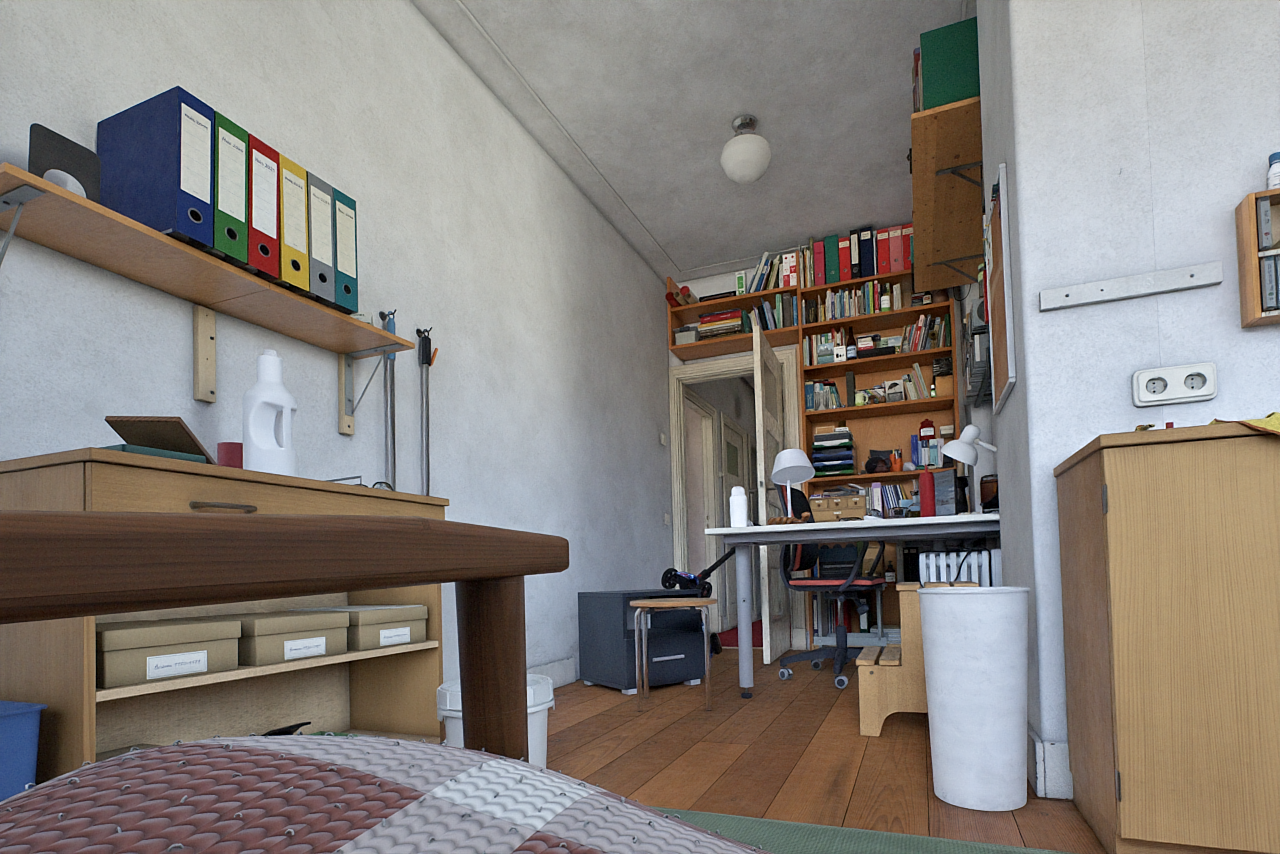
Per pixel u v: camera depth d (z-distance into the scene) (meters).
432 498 1.880
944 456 3.970
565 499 3.422
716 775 1.765
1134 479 1.118
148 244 1.388
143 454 1.213
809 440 4.401
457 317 2.656
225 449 1.527
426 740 1.879
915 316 4.131
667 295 4.553
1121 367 1.490
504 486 2.920
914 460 4.121
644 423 4.456
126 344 1.530
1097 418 1.505
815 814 1.459
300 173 1.650
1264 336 1.394
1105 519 1.139
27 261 1.364
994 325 2.020
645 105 3.044
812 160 3.485
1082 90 1.529
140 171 1.418
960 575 2.667
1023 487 1.671
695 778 1.745
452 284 2.634
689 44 2.699
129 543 0.192
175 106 1.381
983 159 2.214
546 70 2.818
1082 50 1.530
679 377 4.904
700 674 3.227
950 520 2.291
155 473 1.206
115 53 1.531
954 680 1.471
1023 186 1.571
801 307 4.310
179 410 1.635
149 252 1.420
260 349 1.844
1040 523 1.545
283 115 1.942
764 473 3.848
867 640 3.818
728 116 3.132
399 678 1.979
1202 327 1.434
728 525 6.472
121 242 1.378
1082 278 1.522
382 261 2.286
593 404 3.759
